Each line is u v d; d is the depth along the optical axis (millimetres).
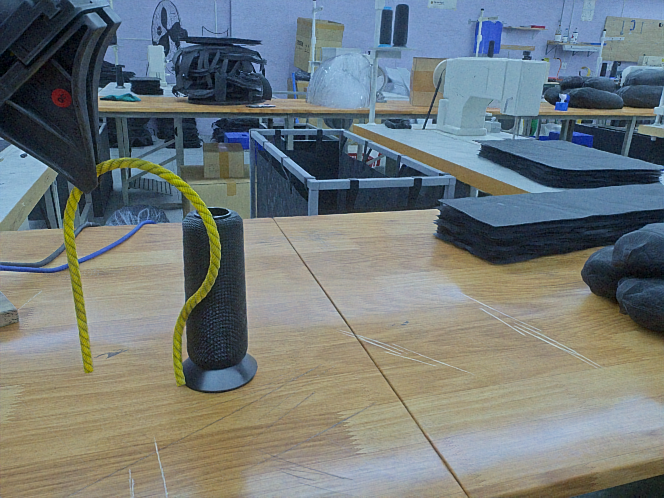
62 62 338
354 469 364
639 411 438
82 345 436
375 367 484
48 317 548
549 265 746
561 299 640
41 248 730
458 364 495
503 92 1699
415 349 517
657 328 560
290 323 557
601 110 3357
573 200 868
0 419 398
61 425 394
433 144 1754
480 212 782
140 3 6047
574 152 1411
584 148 1483
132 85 3066
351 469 364
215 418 409
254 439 388
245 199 2811
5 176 1108
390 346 521
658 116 2583
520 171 1345
